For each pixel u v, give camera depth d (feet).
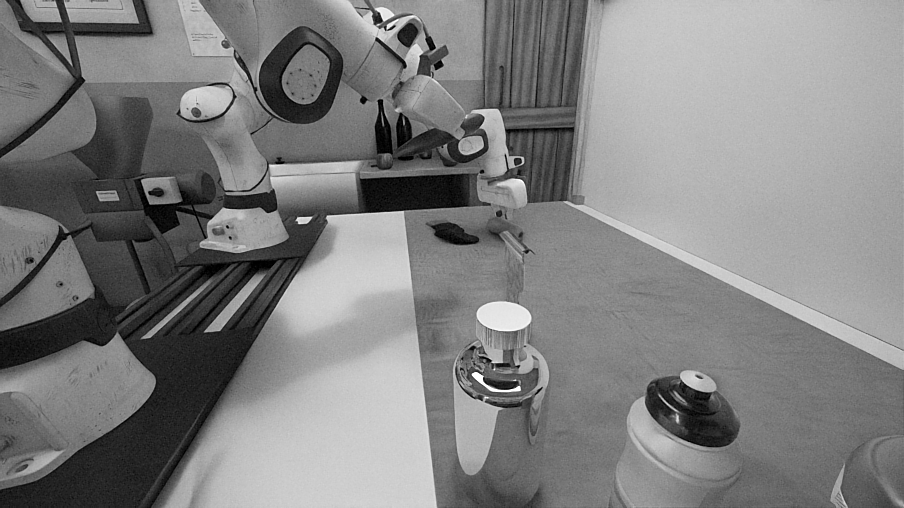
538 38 5.326
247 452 1.299
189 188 4.664
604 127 4.122
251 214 2.864
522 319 0.937
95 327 1.197
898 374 1.601
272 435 1.367
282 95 1.368
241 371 1.720
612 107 3.944
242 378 1.673
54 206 5.698
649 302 2.254
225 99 2.443
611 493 1.020
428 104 1.539
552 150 5.985
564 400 1.498
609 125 4.024
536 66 5.469
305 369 1.724
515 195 3.045
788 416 1.395
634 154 3.640
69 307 1.130
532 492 1.065
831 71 1.964
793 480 1.155
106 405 1.221
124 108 4.203
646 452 0.823
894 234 1.763
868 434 1.311
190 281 2.493
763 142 2.356
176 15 5.084
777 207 2.300
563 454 1.261
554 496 1.123
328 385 1.617
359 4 5.417
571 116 5.737
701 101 2.804
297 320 2.147
